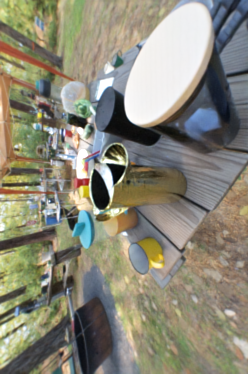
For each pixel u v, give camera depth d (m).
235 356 0.743
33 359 3.287
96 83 0.770
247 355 0.700
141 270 0.345
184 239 0.309
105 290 2.124
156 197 0.239
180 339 1.022
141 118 0.137
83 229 0.347
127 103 0.158
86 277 2.914
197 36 0.090
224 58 0.245
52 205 3.144
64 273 3.511
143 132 0.320
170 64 0.108
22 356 3.273
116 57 1.021
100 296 2.282
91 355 1.712
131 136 0.320
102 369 2.196
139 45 0.385
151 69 0.125
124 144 0.522
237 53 0.230
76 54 3.772
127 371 1.604
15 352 7.166
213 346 0.832
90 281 2.705
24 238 6.458
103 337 1.875
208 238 0.862
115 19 1.902
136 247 0.400
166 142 0.354
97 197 0.240
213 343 0.833
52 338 3.660
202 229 0.892
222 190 0.247
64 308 4.921
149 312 1.303
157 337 1.215
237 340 0.735
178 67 0.101
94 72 2.582
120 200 0.184
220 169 0.250
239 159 0.226
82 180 0.542
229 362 0.765
